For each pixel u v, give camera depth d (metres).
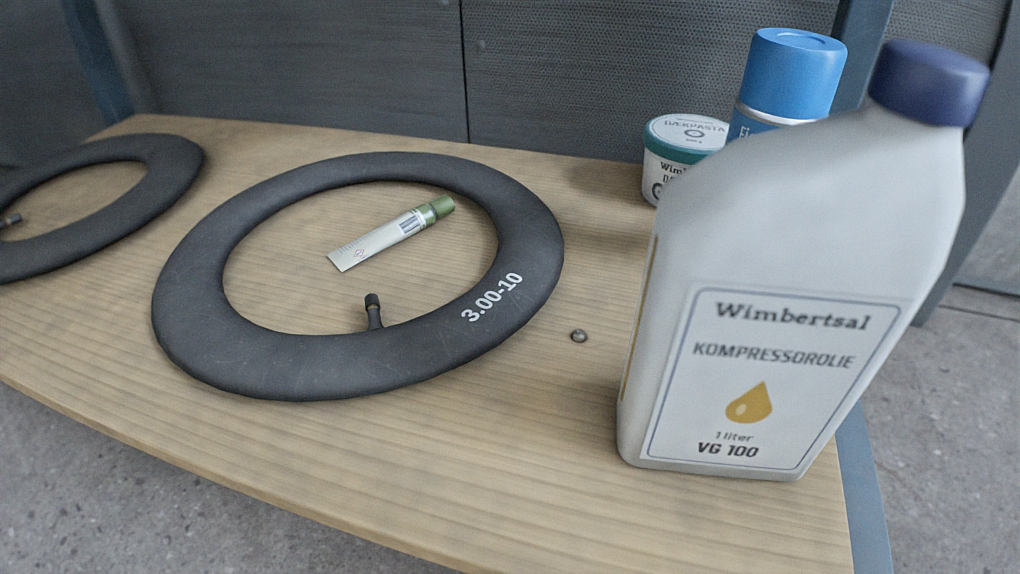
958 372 0.596
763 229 0.183
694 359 0.230
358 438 0.318
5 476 0.486
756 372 0.229
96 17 0.686
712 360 0.229
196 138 0.696
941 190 0.165
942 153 0.162
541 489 0.291
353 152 0.642
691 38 0.543
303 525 0.469
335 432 0.321
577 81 0.612
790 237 0.183
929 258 0.178
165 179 0.547
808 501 0.279
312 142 0.669
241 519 0.471
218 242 0.456
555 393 0.344
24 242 0.459
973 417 0.542
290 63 0.709
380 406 0.337
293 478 0.296
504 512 0.280
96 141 0.649
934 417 0.546
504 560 0.260
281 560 0.442
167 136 0.650
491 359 0.368
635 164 0.606
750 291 0.200
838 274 0.189
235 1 0.668
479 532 0.271
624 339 0.383
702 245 0.192
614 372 0.358
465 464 0.304
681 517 0.276
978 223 0.549
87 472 0.502
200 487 0.496
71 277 0.450
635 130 0.629
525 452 0.310
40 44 0.821
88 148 0.633
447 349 0.350
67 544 0.436
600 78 0.601
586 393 0.344
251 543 0.453
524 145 0.687
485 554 0.262
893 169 0.166
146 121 0.763
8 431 0.535
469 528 0.273
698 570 0.253
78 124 0.929
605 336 0.385
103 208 0.510
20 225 0.530
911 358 0.619
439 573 0.436
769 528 0.268
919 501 0.468
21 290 0.435
